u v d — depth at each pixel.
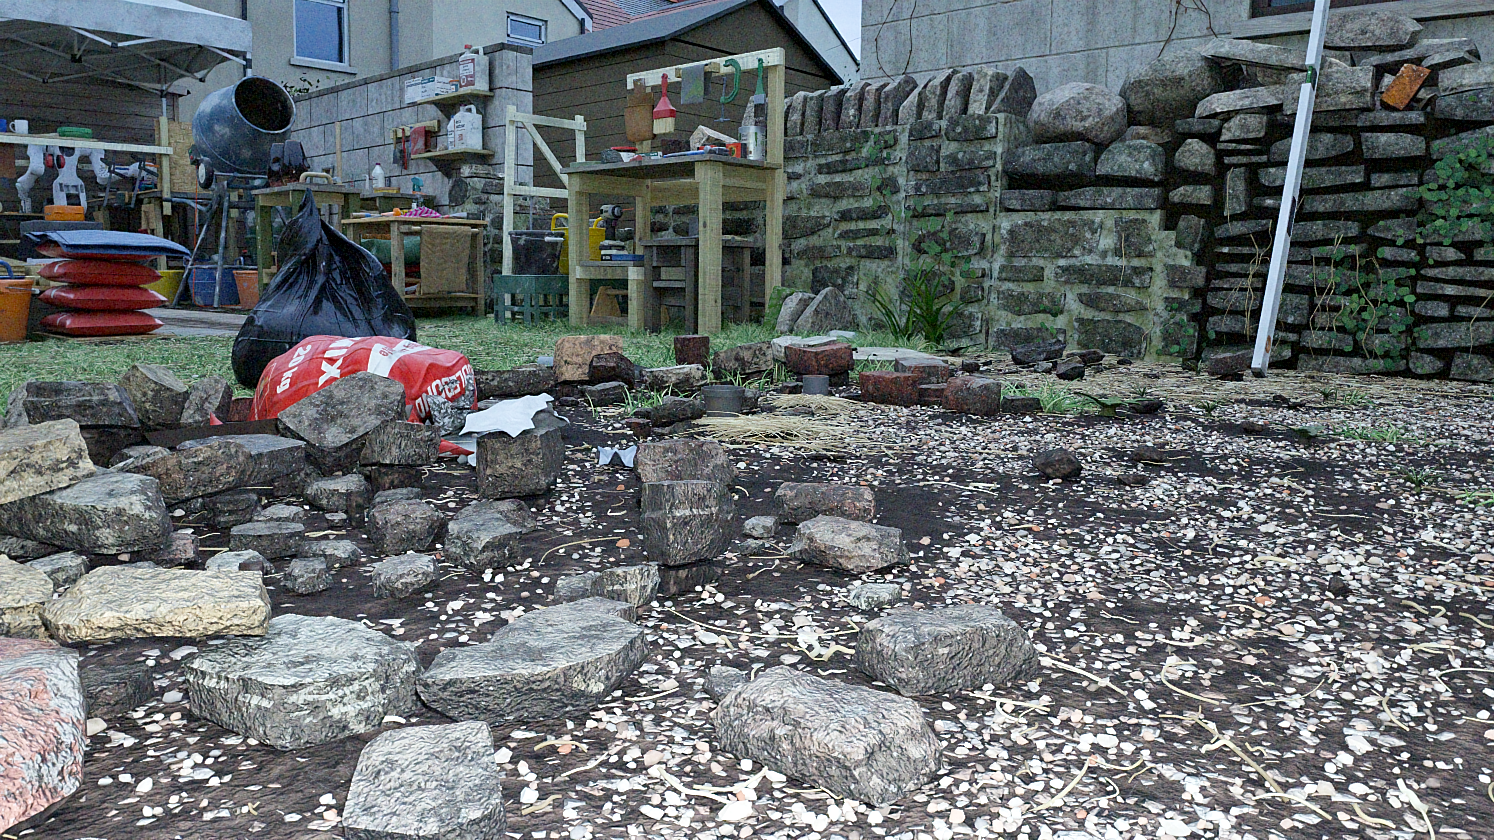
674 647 0.697
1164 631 0.738
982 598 0.813
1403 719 0.583
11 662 0.502
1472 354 2.607
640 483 1.123
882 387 1.966
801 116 4.119
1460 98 2.570
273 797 0.488
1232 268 2.968
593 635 0.615
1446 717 0.583
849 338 3.402
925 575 0.869
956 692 0.624
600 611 0.685
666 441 1.182
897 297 3.724
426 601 0.784
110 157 8.902
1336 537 1.005
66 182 7.650
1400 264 2.759
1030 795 0.501
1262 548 0.967
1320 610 0.781
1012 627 0.641
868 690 0.545
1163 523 1.072
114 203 8.153
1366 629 0.739
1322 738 0.560
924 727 0.522
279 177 5.419
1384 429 1.763
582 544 0.962
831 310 3.674
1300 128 2.695
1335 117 2.797
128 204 7.723
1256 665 0.669
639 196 4.325
